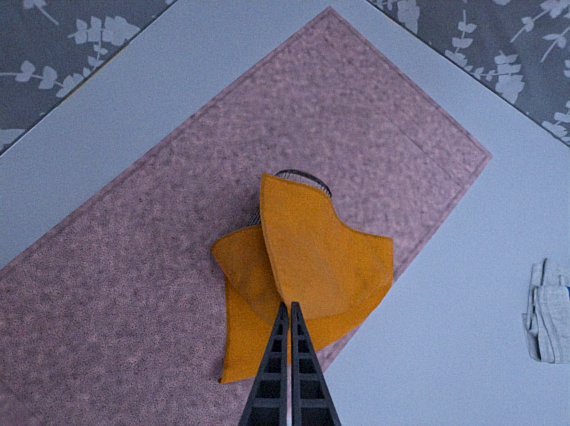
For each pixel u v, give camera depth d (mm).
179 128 322
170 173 310
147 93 330
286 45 367
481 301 336
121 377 263
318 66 367
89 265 279
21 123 289
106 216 291
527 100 386
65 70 294
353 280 279
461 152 371
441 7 355
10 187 287
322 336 286
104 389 259
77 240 282
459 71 405
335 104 359
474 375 316
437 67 401
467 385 313
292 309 132
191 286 289
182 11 359
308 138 343
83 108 315
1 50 238
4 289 264
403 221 338
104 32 305
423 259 336
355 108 362
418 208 345
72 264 277
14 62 251
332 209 281
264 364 100
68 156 302
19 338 258
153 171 307
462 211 358
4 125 277
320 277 194
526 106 393
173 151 315
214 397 271
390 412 295
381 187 344
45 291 269
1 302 262
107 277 279
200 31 357
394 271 324
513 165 384
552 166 394
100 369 262
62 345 262
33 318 263
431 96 389
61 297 270
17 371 253
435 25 377
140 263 286
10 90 262
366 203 336
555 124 390
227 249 233
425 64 399
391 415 295
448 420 302
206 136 325
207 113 331
